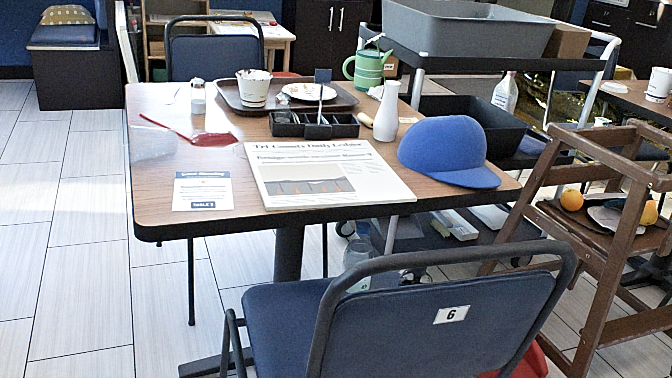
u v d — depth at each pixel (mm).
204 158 1019
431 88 4460
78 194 2292
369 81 1522
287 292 1132
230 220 830
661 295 2049
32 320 1590
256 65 1883
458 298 642
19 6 3405
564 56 1714
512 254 614
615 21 4716
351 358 660
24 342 1509
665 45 4290
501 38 1582
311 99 1355
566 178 1576
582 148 1387
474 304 660
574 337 1775
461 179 1010
